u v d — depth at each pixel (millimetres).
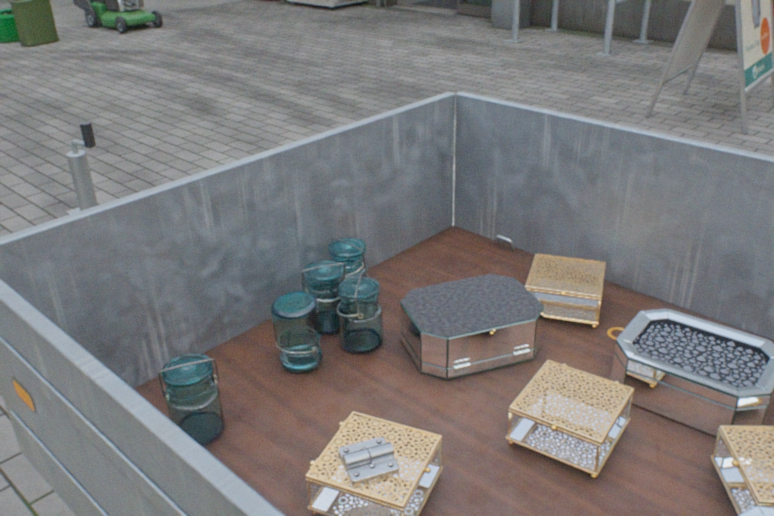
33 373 917
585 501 1054
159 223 1252
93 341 1229
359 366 1359
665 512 1033
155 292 1289
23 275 1106
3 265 1079
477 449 1155
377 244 1697
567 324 1468
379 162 1615
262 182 1390
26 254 1099
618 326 1457
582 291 1549
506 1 6866
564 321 1478
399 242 1755
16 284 1102
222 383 1323
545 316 1469
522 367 1344
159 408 1265
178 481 688
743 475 995
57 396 874
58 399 875
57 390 883
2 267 1079
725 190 1365
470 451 1152
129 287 1247
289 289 1531
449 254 1751
